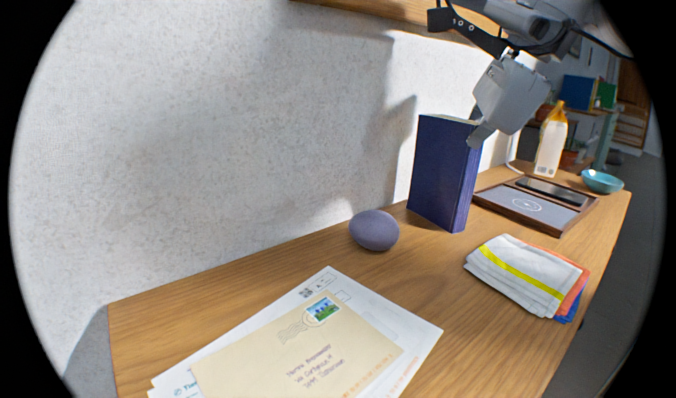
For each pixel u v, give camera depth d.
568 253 0.414
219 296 0.323
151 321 0.282
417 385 0.232
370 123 0.477
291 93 0.372
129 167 0.285
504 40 0.344
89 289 0.294
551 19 0.274
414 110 0.535
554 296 0.310
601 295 1.411
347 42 0.395
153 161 0.298
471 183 0.433
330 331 0.281
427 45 0.497
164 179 0.312
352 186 0.503
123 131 0.270
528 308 0.305
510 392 0.221
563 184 0.704
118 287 0.315
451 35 0.528
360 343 0.269
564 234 0.459
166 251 0.340
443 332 0.284
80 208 0.266
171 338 0.265
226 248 0.391
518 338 0.274
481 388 0.226
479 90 0.421
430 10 0.306
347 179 0.489
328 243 0.430
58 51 0.208
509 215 0.520
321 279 0.355
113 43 0.237
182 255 0.355
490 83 0.380
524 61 0.765
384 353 0.259
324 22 0.363
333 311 0.306
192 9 0.268
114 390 0.348
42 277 0.256
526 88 0.288
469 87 0.626
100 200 0.276
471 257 0.373
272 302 0.318
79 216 0.267
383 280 0.357
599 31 0.277
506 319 0.298
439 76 0.547
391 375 0.240
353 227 0.405
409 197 0.535
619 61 5.218
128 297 0.310
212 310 0.303
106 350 0.327
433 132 0.457
